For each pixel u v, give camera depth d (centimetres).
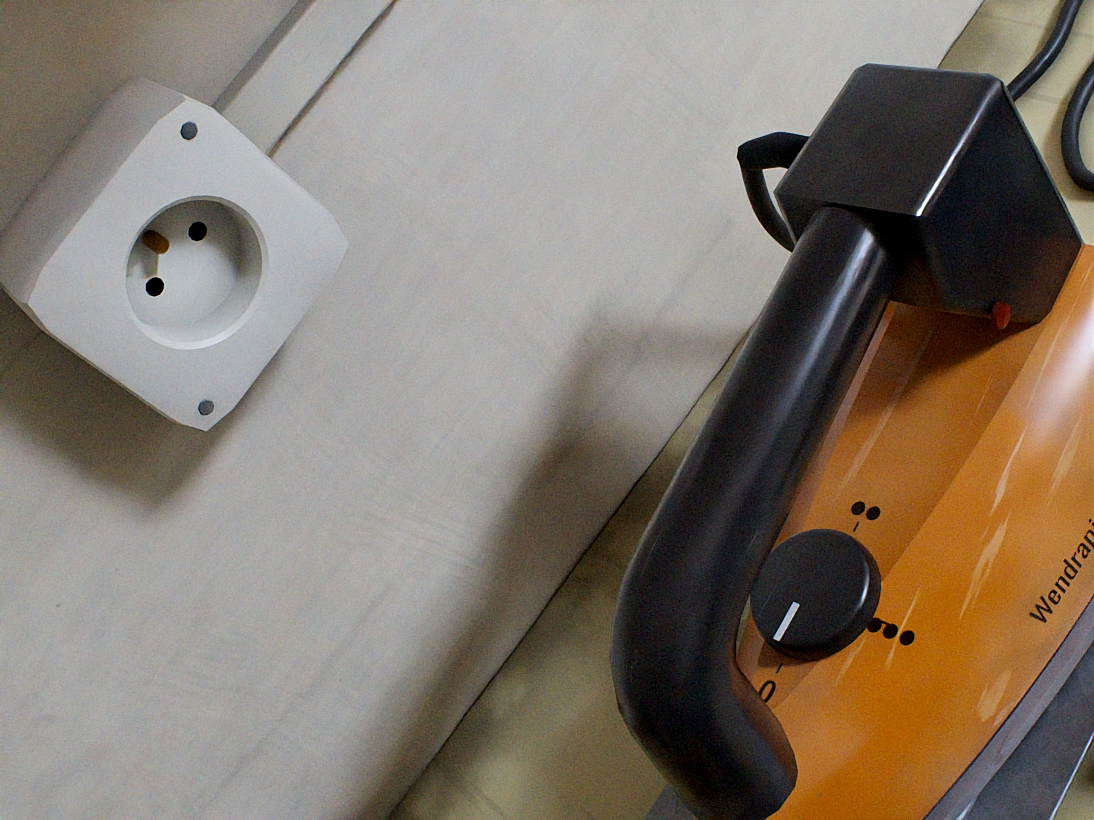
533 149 46.0
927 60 56.0
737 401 33.1
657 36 47.4
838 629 35.6
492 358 48.0
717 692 32.7
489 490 50.0
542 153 46.3
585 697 50.0
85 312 34.6
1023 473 36.4
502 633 52.8
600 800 47.3
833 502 38.7
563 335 49.5
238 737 47.1
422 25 42.0
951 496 36.7
